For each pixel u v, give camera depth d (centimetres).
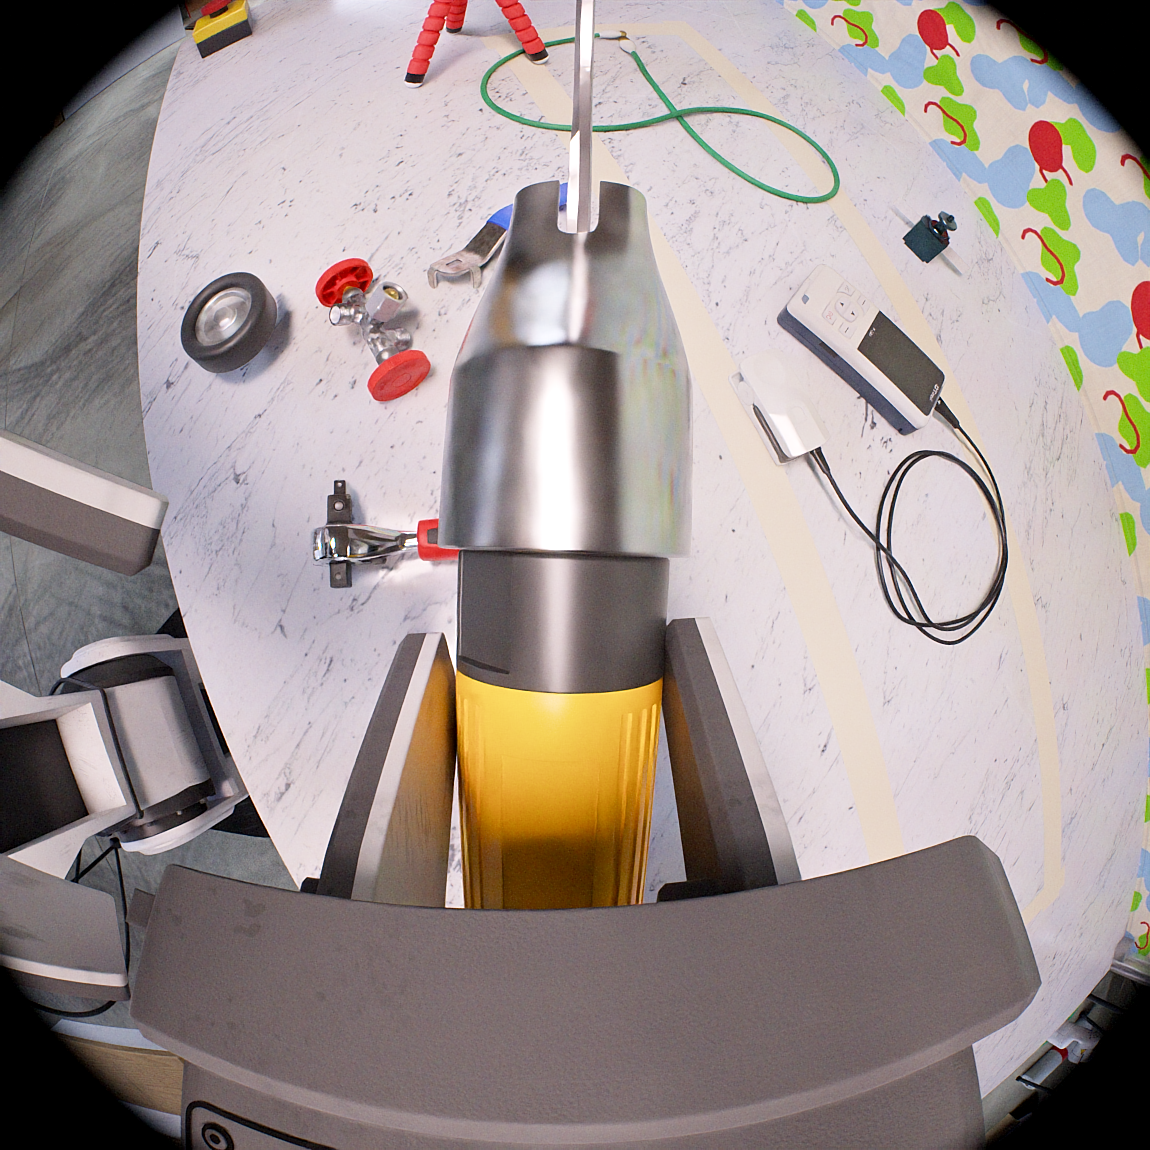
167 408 27.7
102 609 94.7
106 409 97.6
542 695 8.9
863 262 34.6
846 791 31.0
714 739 7.7
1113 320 29.1
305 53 30.8
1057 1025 33.2
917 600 31.3
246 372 28.6
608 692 9.1
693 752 7.8
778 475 31.9
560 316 8.7
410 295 30.2
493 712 9.2
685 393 9.4
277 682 27.6
